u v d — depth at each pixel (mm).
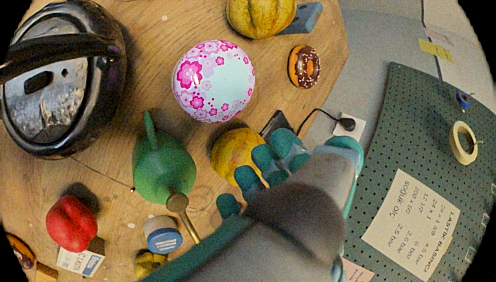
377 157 288
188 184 162
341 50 441
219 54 121
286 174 98
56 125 51
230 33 192
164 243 208
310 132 458
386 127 300
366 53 460
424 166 193
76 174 118
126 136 160
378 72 396
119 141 155
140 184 131
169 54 156
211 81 127
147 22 118
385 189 244
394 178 239
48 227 50
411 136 242
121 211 181
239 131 224
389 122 298
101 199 153
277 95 309
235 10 136
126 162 170
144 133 176
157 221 221
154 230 203
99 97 72
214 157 212
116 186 167
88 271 109
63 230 63
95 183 142
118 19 93
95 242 140
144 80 150
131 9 96
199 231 323
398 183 228
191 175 166
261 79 266
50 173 85
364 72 433
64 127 57
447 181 129
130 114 154
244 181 110
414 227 155
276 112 319
